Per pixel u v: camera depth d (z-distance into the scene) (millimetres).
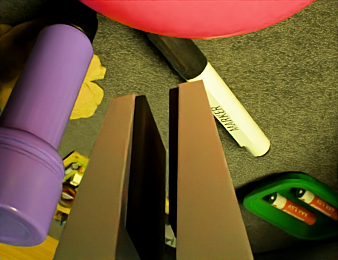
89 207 88
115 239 81
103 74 369
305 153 403
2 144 234
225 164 87
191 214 81
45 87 260
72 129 445
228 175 85
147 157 101
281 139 396
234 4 229
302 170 422
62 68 269
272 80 348
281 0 226
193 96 104
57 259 81
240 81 355
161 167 111
